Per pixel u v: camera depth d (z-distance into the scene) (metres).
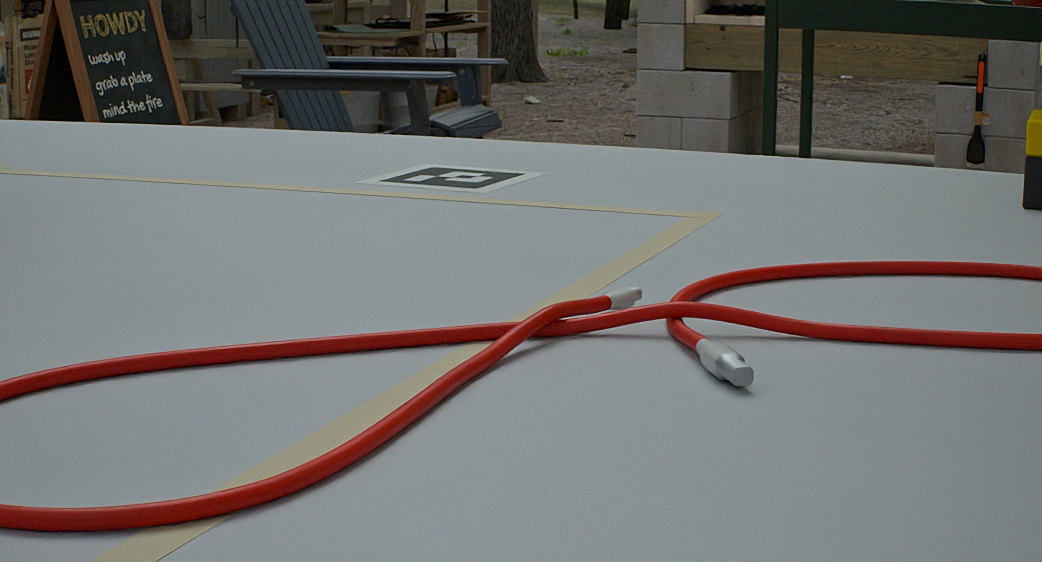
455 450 0.432
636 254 0.708
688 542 0.364
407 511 0.384
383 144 1.102
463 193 0.882
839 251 0.719
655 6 6.029
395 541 0.364
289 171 0.970
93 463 0.415
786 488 0.401
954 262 0.665
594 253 0.711
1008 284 0.649
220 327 0.569
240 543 0.361
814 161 1.029
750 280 0.646
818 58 5.866
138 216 0.808
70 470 0.409
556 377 0.506
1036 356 0.530
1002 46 5.563
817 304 0.611
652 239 0.745
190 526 0.370
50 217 0.806
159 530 0.367
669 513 0.383
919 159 6.377
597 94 9.476
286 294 0.625
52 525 0.361
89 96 3.948
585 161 1.017
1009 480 0.403
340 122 5.246
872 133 7.611
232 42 6.880
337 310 0.598
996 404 0.473
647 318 0.560
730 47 5.985
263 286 0.639
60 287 0.636
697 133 6.081
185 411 0.465
